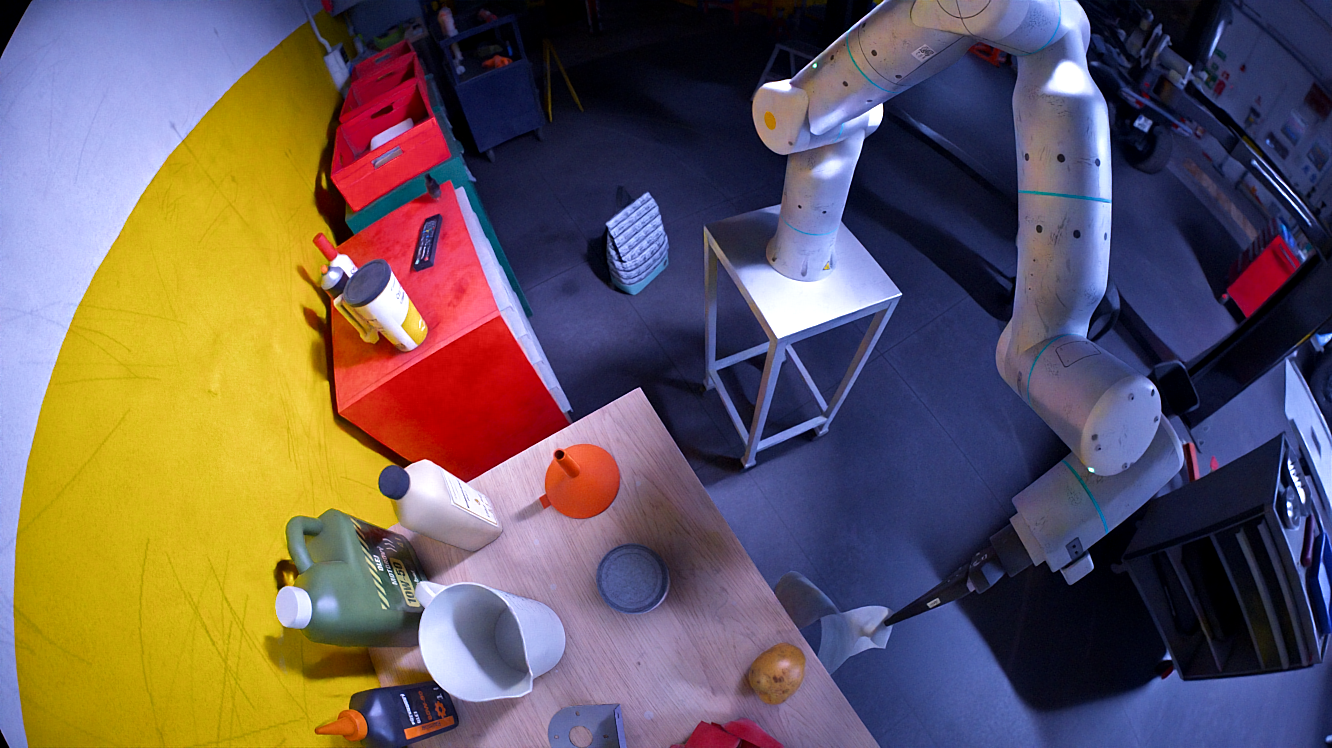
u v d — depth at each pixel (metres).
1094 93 0.228
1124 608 1.175
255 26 0.714
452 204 1.101
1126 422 0.257
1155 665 1.009
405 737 0.377
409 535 0.649
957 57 0.324
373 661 0.542
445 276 0.962
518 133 2.530
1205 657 0.785
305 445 0.686
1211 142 3.491
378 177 1.064
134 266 0.296
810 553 1.444
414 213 1.103
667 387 1.763
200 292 0.466
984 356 1.779
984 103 3.084
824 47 2.768
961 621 1.279
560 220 2.268
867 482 1.549
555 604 0.601
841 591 1.375
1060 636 1.185
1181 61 0.575
